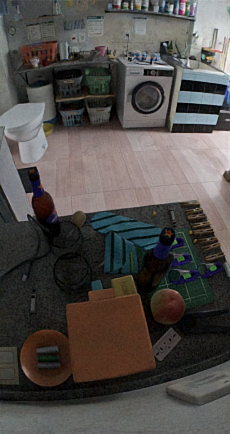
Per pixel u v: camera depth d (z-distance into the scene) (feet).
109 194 6.473
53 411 0.726
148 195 6.466
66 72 8.158
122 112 8.500
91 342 1.008
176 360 1.368
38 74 8.039
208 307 1.613
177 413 0.462
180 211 2.245
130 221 2.139
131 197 6.407
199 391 0.526
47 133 8.340
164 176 7.022
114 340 1.017
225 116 8.607
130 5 5.873
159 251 1.259
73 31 6.820
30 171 1.494
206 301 1.637
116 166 7.295
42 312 1.593
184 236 2.039
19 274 1.787
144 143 8.236
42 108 6.428
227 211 6.128
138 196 6.435
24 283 1.738
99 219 2.155
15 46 6.792
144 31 7.140
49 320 1.556
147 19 6.719
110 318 1.089
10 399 0.999
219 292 1.689
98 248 1.967
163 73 7.052
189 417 0.401
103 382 1.281
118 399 0.874
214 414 0.364
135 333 1.039
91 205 6.200
